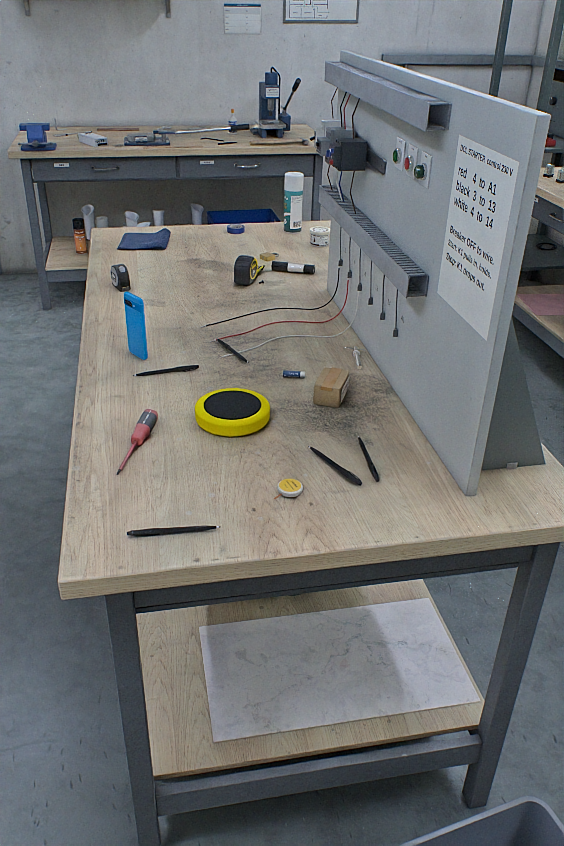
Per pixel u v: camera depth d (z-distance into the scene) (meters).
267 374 1.656
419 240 1.392
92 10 4.050
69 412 3.218
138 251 2.381
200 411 1.443
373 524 1.206
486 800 1.700
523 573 1.358
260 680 1.704
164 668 1.731
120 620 1.202
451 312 1.274
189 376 1.640
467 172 1.170
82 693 1.959
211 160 3.949
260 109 4.183
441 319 1.319
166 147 3.836
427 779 1.768
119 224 4.667
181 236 2.528
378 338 1.682
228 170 3.992
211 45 4.247
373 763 1.558
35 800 1.703
